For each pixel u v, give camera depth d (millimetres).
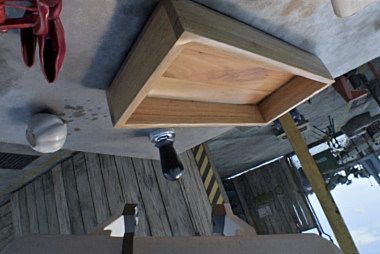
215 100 390
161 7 193
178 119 326
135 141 469
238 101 425
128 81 240
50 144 270
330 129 5093
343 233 1553
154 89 303
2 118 267
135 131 427
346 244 1532
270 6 247
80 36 205
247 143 4733
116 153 496
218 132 590
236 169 7595
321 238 144
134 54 229
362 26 342
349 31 344
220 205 191
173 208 1809
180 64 273
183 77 299
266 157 7365
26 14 153
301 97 405
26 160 2309
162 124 306
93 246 132
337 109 4643
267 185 8266
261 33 271
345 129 6841
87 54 227
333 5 236
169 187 1858
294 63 286
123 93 249
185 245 137
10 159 2166
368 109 5827
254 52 227
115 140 434
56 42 154
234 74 333
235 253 133
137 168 2034
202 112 363
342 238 1550
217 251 134
